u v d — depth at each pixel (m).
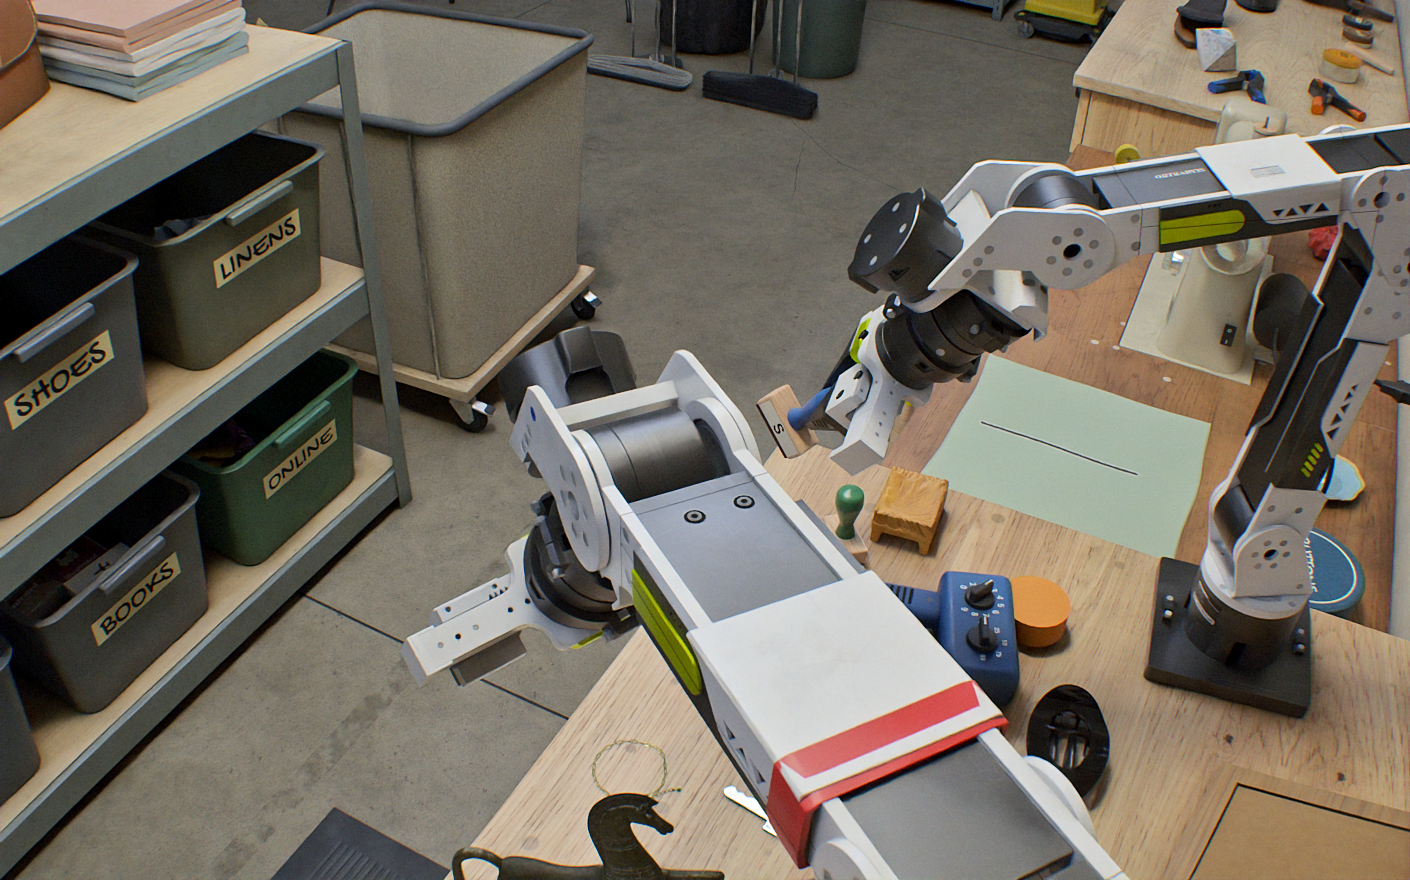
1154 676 0.955
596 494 0.451
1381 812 0.791
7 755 1.682
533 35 2.671
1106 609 1.026
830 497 1.137
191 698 2.032
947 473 1.389
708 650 0.378
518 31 2.681
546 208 2.670
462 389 2.560
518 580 0.608
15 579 1.572
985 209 0.752
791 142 3.911
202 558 2.023
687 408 0.503
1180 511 1.343
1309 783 0.872
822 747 0.343
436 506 2.461
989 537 1.098
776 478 1.158
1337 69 2.194
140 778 1.887
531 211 2.608
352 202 2.371
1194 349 1.577
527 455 0.531
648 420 0.475
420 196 2.297
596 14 4.908
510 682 2.099
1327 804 0.812
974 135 4.017
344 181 2.360
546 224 2.696
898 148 3.904
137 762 1.913
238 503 2.046
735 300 3.119
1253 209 0.704
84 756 1.799
